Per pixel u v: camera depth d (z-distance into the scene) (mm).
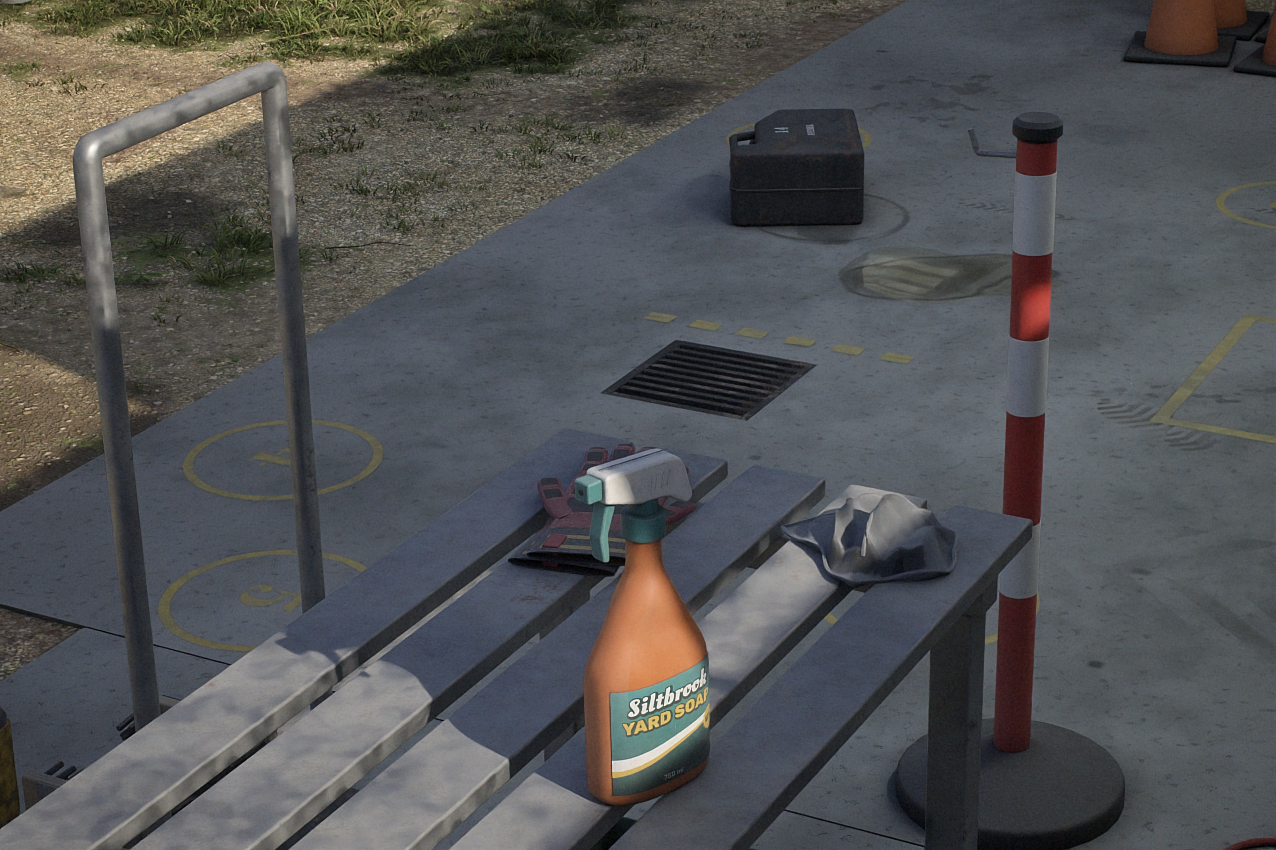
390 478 4393
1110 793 3342
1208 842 3294
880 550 2277
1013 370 3162
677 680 1916
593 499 1832
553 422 4603
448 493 4332
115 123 2803
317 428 4600
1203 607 3892
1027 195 3066
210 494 4348
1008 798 3310
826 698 2080
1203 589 3947
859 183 5533
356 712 2075
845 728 2045
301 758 2010
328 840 1900
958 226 5549
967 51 6872
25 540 4197
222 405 4708
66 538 4200
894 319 5041
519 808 1935
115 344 2847
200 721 2067
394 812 1934
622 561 2288
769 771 1977
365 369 4857
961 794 2410
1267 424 4527
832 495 4292
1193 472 4346
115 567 4098
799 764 1986
